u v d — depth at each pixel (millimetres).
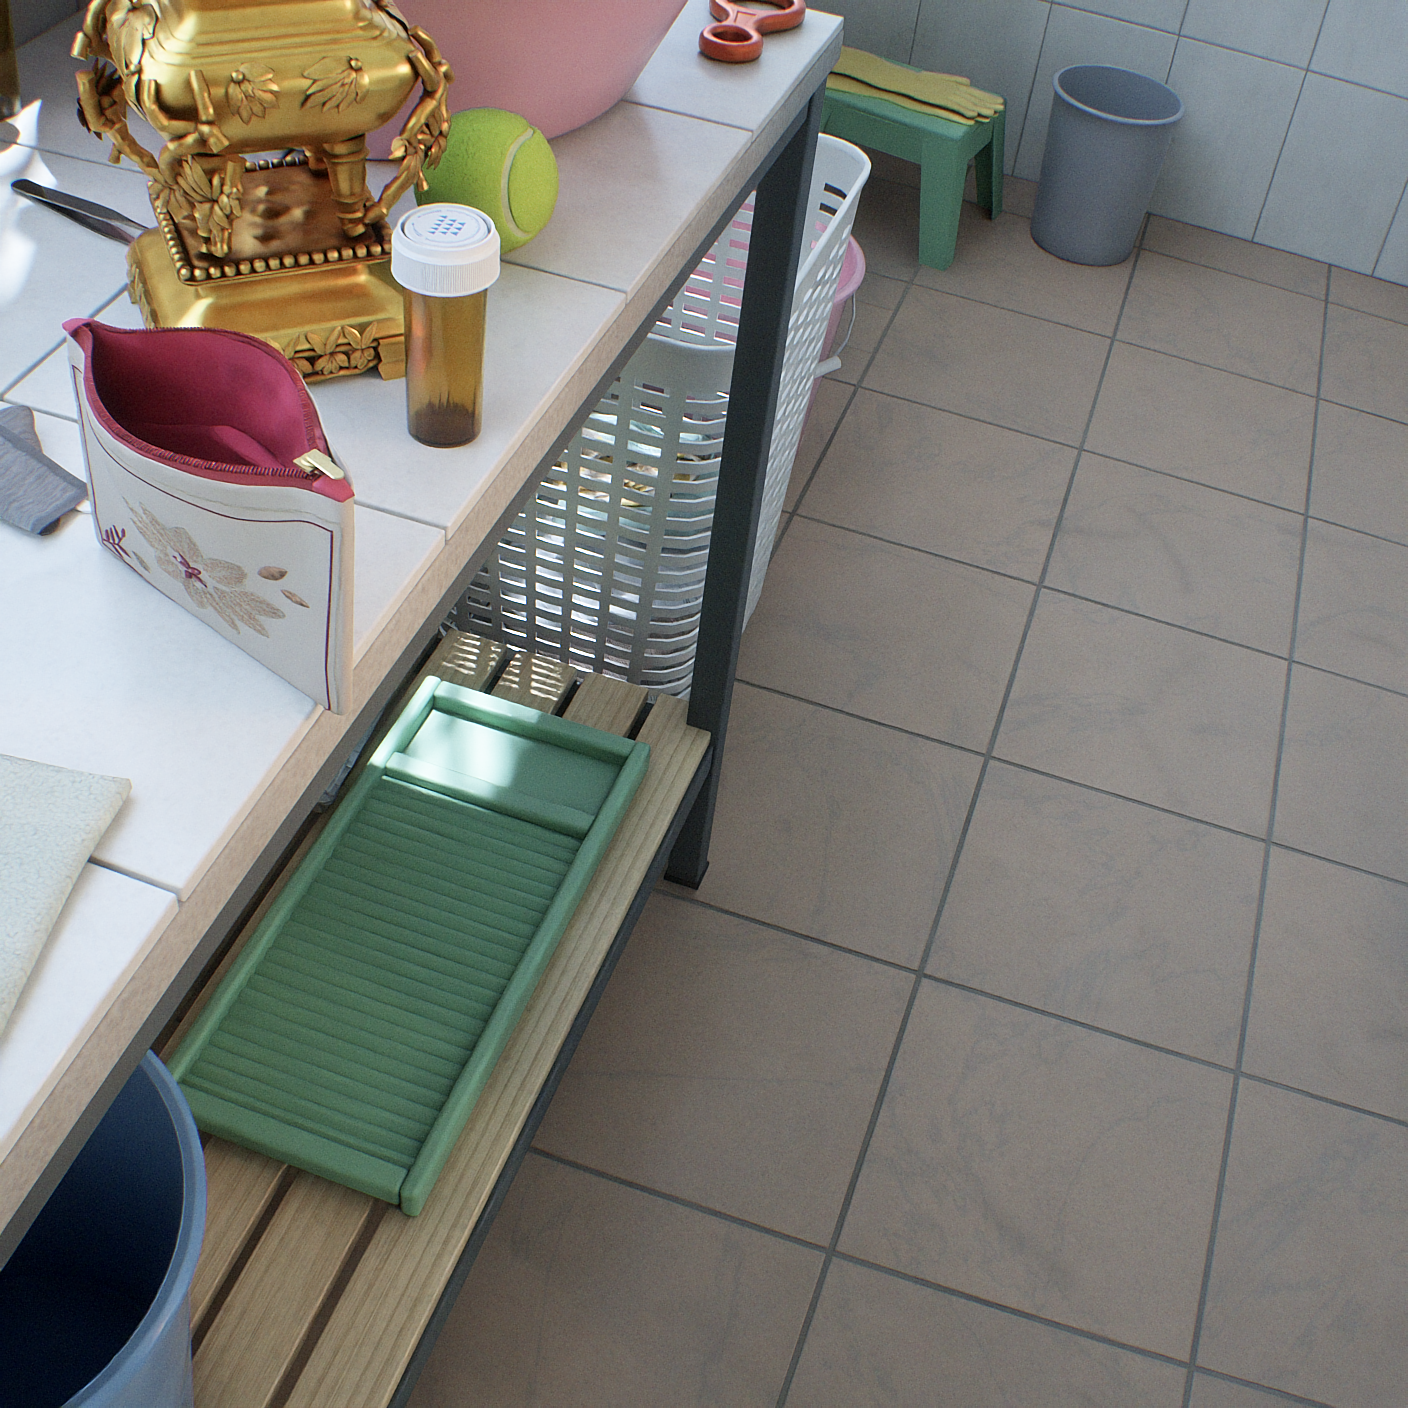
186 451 576
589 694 1473
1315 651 1955
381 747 1360
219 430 567
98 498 590
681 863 1581
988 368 2305
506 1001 1201
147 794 534
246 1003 1186
